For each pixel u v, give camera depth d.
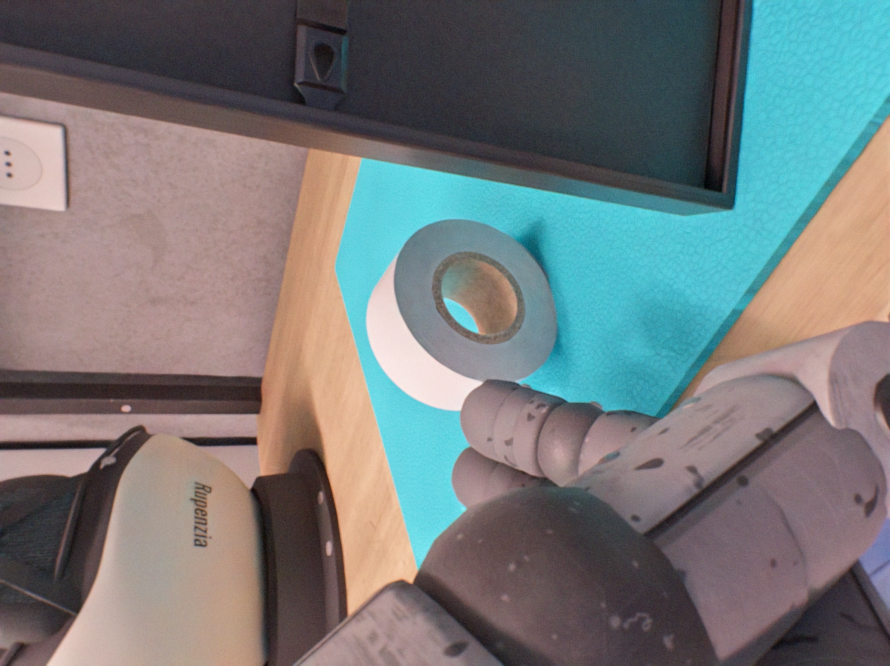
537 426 0.106
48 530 0.359
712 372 0.073
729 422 0.054
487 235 0.198
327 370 0.474
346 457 0.413
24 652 0.317
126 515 0.373
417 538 0.285
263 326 0.742
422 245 0.185
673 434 0.055
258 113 0.093
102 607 0.334
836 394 0.055
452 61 0.111
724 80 0.137
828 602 0.059
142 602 0.343
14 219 0.578
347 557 0.396
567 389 0.188
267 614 0.403
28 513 0.360
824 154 0.118
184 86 0.089
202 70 0.094
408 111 0.109
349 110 0.104
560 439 0.102
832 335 0.059
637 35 0.128
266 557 0.428
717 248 0.140
